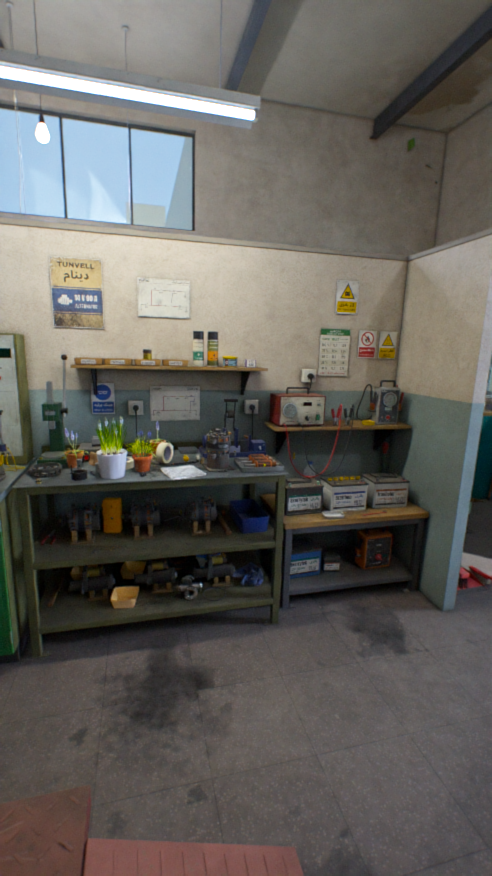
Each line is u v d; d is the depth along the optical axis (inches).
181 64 156.82
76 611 83.25
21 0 129.80
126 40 145.40
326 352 105.70
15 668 76.30
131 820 52.18
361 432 113.24
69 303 89.06
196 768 58.91
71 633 86.07
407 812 53.95
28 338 88.75
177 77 164.34
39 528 96.05
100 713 67.37
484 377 86.47
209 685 73.62
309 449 110.45
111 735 63.59
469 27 135.53
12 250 84.72
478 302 84.92
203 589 92.15
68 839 33.15
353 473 115.31
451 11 129.55
